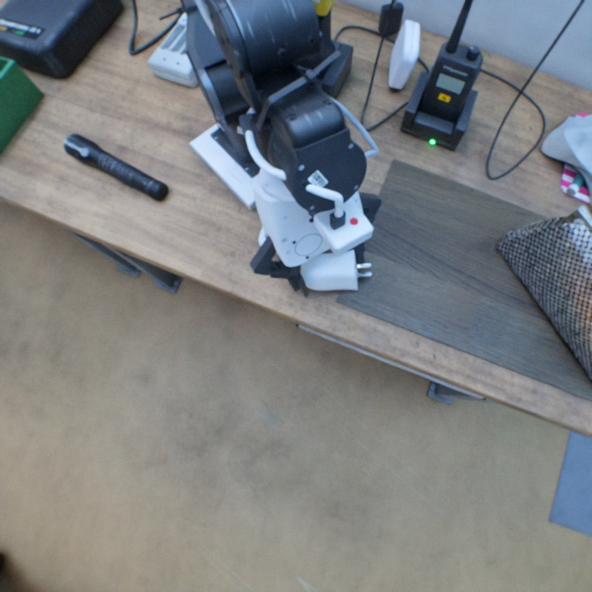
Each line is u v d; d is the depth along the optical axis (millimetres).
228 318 1357
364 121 574
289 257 390
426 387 1321
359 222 308
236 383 1295
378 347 479
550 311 481
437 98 512
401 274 504
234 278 496
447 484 1234
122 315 1341
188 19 358
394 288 498
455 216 532
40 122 551
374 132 569
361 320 488
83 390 1261
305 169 247
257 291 492
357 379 1318
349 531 1181
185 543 1146
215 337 1336
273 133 266
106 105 564
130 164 536
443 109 526
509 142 577
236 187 514
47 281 1362
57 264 1382
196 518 1169
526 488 1238
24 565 1091
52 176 526
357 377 1320
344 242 302
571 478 1249
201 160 543
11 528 1120
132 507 1167
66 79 576
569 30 545
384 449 1257
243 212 523
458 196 541
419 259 511
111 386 1270
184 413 1259
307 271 456
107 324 1329
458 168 559
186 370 1299
